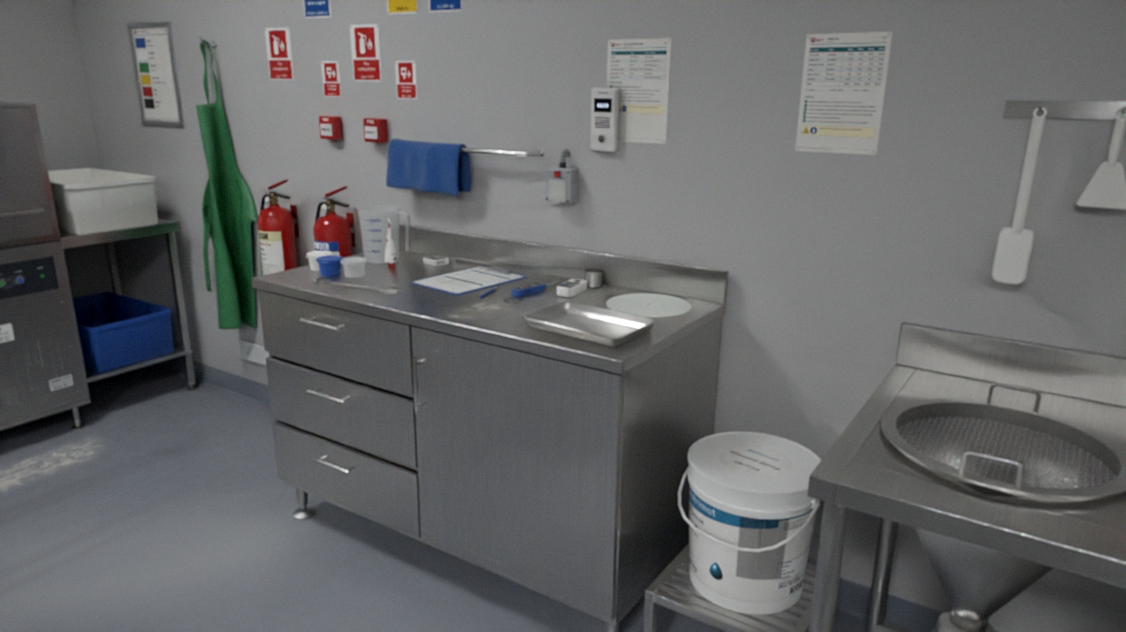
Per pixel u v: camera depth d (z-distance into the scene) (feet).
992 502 4.076
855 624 7.658
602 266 8.336
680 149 7.668
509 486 7.134
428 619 7.662
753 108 7.178
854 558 7.674
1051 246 6.150
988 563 4.463
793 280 7.350
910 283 6.784
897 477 4.320
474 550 7.604
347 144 10.237
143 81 12.418
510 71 8.556
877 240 6.850
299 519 9.372
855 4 6.511
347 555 8.679
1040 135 5.835
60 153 13.233
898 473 4.365
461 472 7.446
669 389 6.992
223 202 11.777
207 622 7.612
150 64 12.205
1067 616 6.732
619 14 7.691
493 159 8.970
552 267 8.491
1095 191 5.759
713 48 7.253
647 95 7.724
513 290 7.866
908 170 6.582
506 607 7.843
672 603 6.402
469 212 9.357
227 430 11.734
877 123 6.627
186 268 13.049
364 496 8.378
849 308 7.123
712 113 7.403
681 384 7.201
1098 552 3.658
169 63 11.929
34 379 11.014
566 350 6.350
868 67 6.564
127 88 12.737
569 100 8.231
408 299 7.730
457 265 9.171
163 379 13.696
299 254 11.325
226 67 11.229
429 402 7.463
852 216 6.919
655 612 6.588
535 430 6.796
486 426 7.116
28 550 8.760
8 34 12.356
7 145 10.276
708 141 7.490
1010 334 6.453
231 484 10.179
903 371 5.910
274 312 8.491
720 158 7.463
